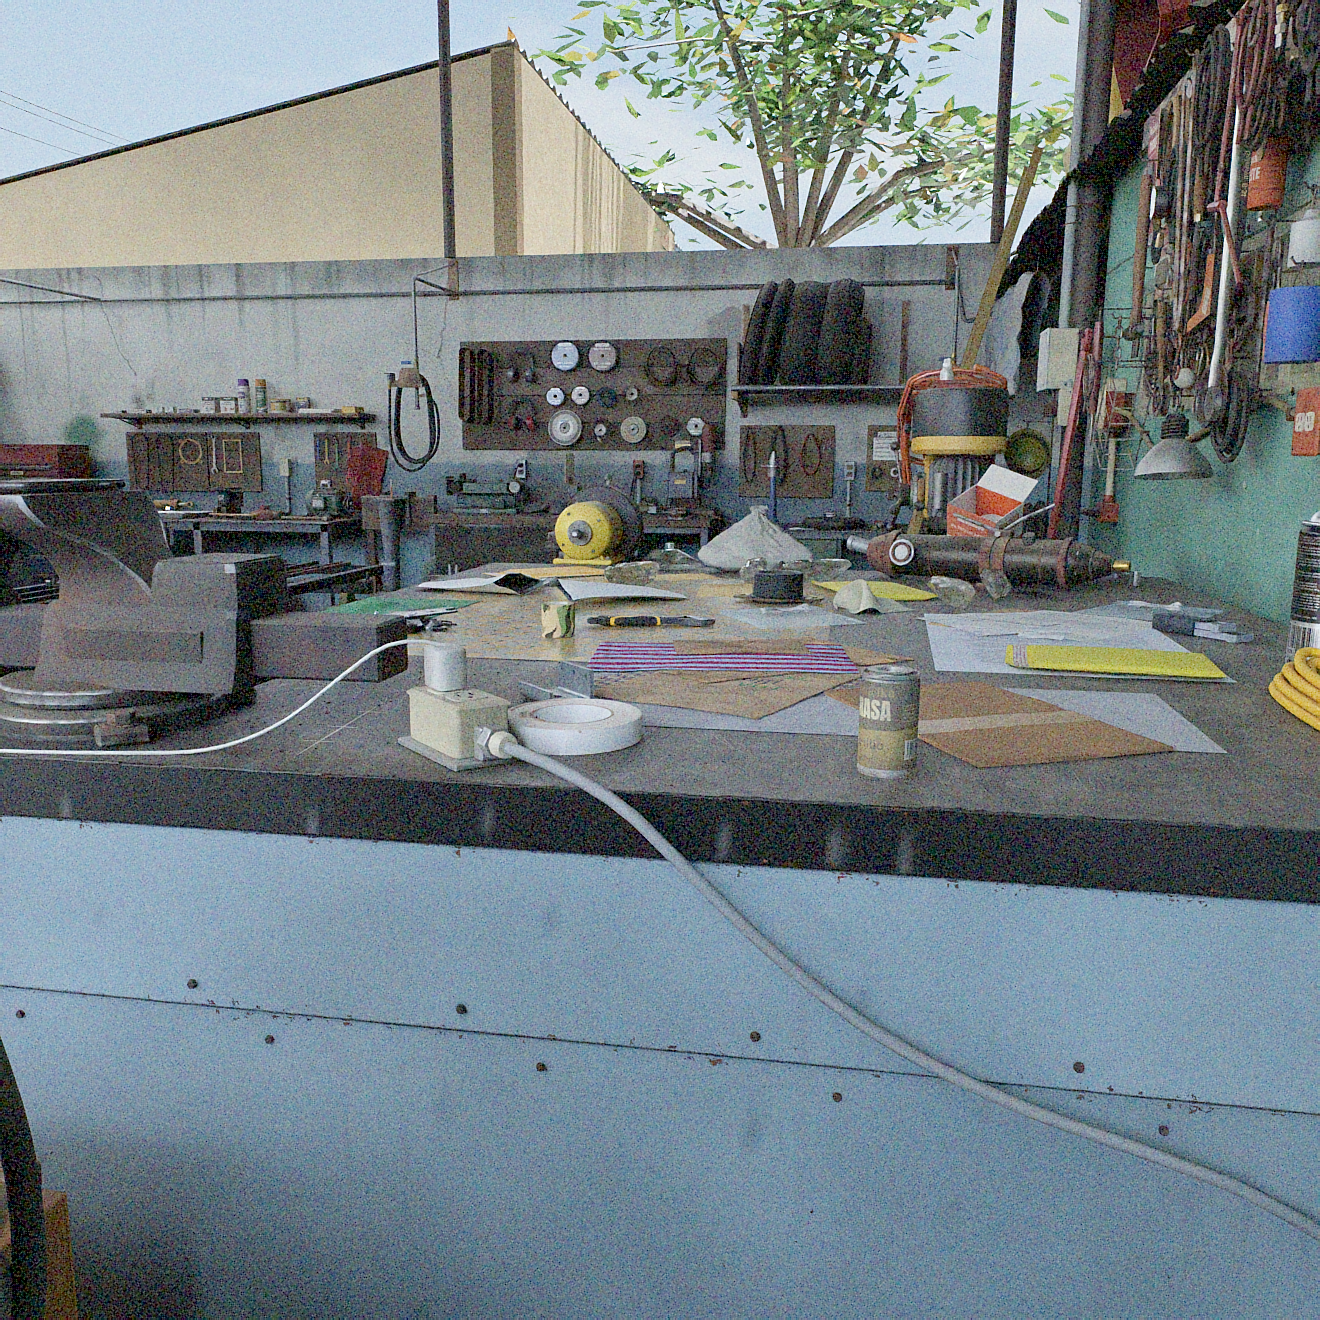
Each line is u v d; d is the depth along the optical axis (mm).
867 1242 986
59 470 6888
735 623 1886
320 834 999
